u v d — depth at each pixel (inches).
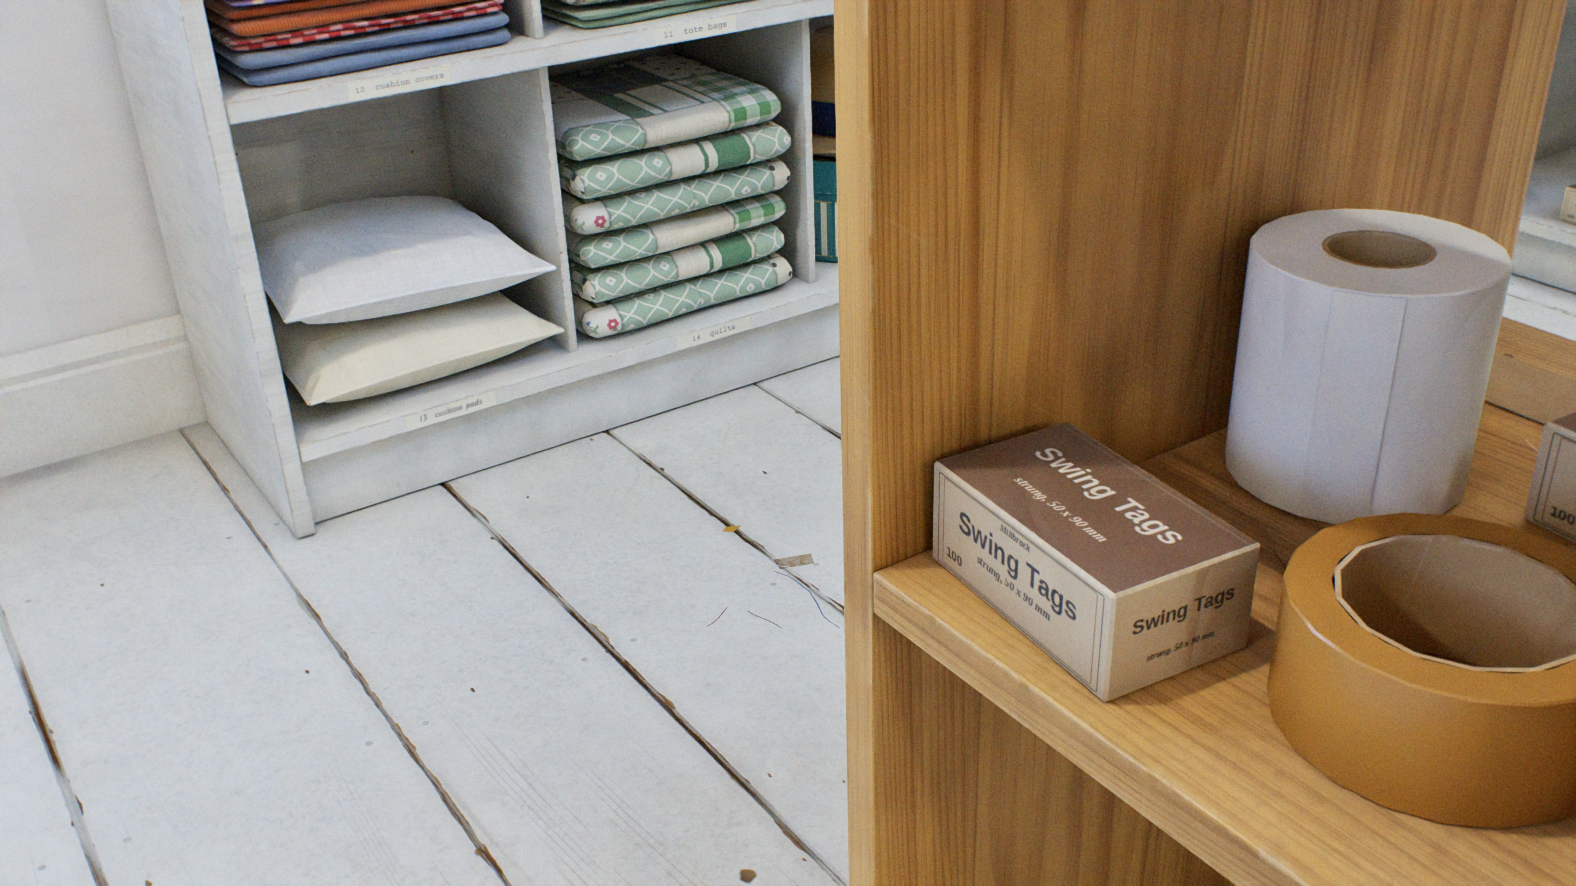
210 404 66.70
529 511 60.68
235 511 61.49
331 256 59.38
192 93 51.54
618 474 63.15
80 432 65.93
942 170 21.13
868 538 23.24
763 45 68.00
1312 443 23.75
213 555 58.50
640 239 64.53
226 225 53.18
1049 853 29.48
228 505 61.95
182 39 50.41
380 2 54.64
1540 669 17.63
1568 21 81.16
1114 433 25.58
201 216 56.34
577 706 49.37
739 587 55.25
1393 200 27.60
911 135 20.57
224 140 51.83
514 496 61.80
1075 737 20.23
